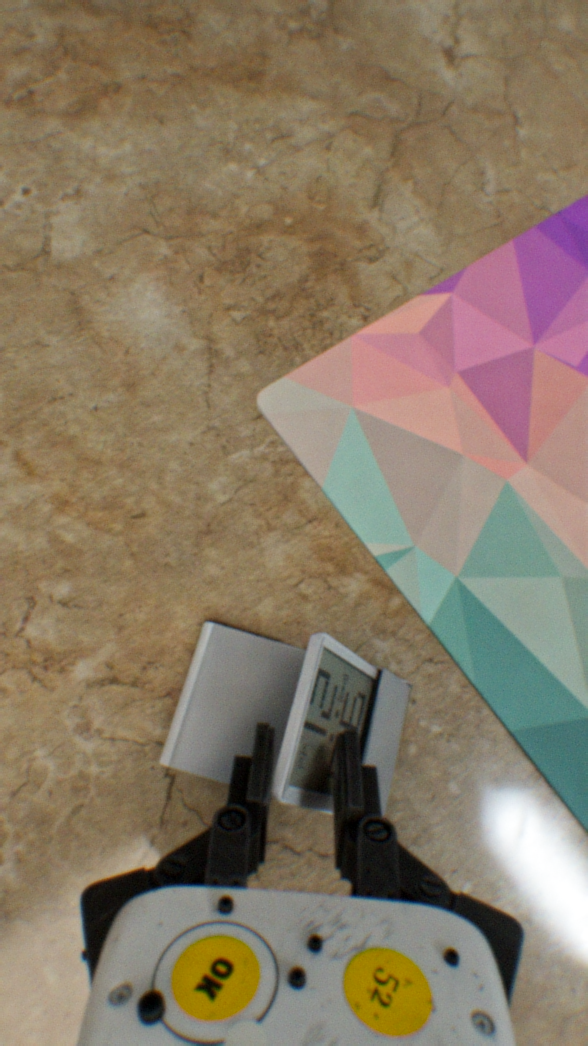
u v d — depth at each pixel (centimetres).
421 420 36.9
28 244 38.1
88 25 43.9
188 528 33.7
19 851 28.4
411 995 15.4
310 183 41.7
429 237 41.4
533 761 31.7
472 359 38.5
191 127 42.1
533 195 43.4
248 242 39.8
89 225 38.9
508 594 34.2
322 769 25.3
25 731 29.9
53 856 28.5
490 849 30.4
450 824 30.6
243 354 37.3
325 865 29.5
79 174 40.0
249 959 16.0
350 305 39.1
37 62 42.4
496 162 44.0
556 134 45.4
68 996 26.9
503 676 32.8
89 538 33.0
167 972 15.7
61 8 44.1
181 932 16.7
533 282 40.8
